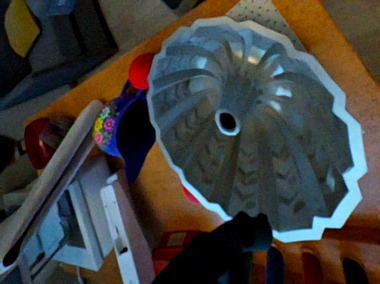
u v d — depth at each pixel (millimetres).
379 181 204
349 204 146
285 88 239
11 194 1025
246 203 202
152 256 328
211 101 291
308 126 211
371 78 203
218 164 242
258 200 203
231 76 252
